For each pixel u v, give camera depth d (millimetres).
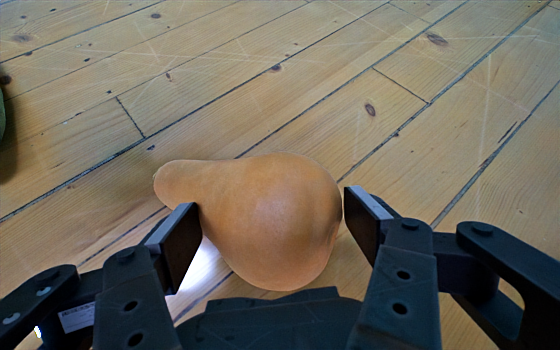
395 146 183
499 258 58
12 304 57
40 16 273
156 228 98
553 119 196
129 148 184
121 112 202
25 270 141
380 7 279
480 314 65
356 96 209
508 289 135
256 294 135
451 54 237
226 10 278
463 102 205
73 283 66
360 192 106
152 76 223
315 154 180
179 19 269
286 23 264
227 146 184
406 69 226
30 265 143
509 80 218
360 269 141
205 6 282
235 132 191
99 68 229
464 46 243
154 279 54
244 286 137
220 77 222
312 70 226
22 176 172
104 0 290
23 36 255
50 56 238
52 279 64
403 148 182
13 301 58
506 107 202
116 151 182
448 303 132
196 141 187
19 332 52
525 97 208
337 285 137
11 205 161
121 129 193
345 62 232
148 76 223
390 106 204
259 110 202
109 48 244
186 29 260
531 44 244
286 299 54
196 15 273
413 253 55
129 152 182
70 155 181
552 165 175
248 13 274
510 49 240
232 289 136
